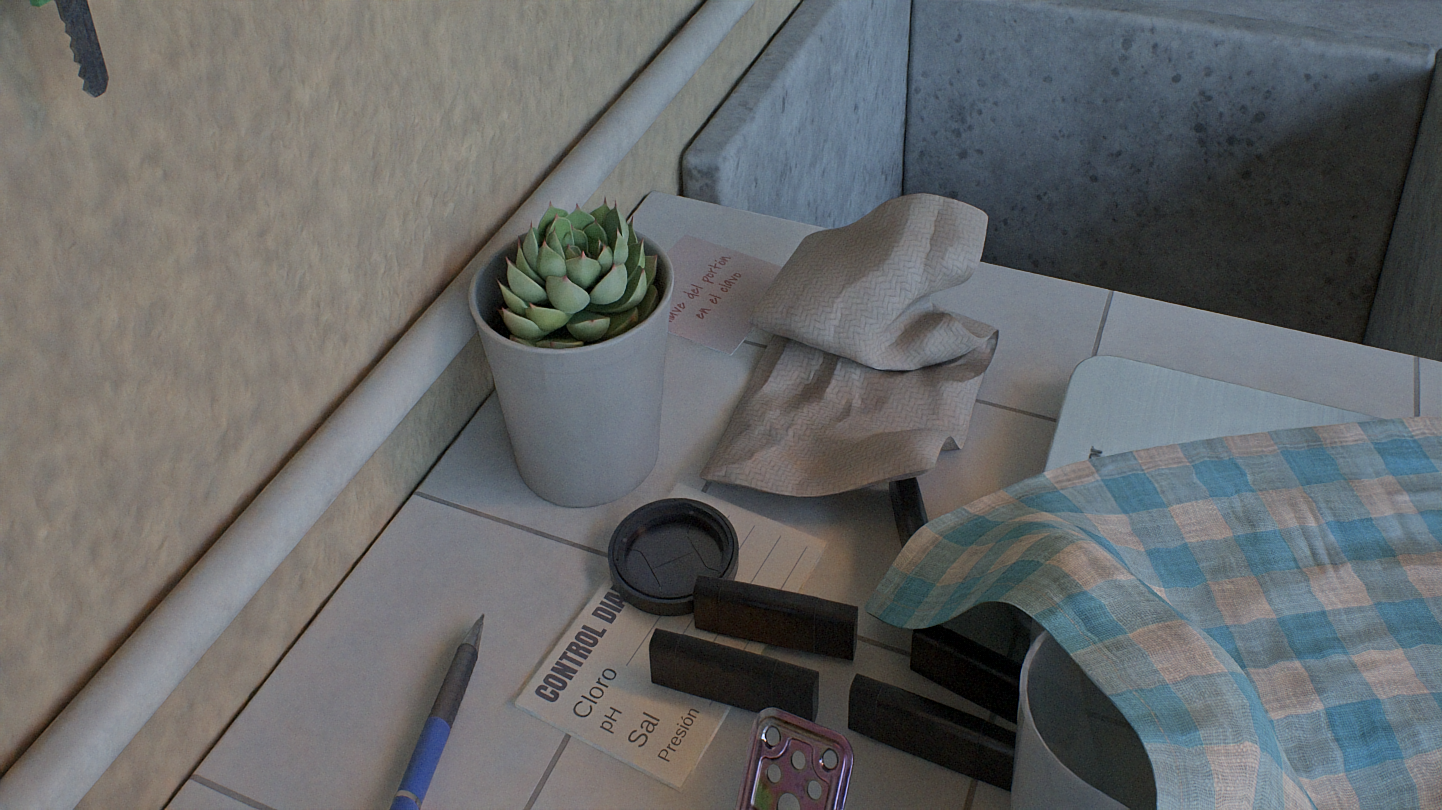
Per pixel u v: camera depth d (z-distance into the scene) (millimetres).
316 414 528
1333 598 505
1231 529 534
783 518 577
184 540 469
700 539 564
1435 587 507
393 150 545
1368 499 543
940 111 1201
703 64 838
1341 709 466
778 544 562
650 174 792
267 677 528
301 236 500
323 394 530
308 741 498
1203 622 498
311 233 505
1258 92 1077
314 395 525
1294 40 1050
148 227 428
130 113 413
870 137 1120
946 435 573
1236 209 1132
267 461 505
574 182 655
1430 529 529
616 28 716
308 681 520
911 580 518
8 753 412
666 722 496
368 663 525
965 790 472
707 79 849
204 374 464
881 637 526
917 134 1222
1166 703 367
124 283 423
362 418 523
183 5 425
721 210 767
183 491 465
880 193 1186
